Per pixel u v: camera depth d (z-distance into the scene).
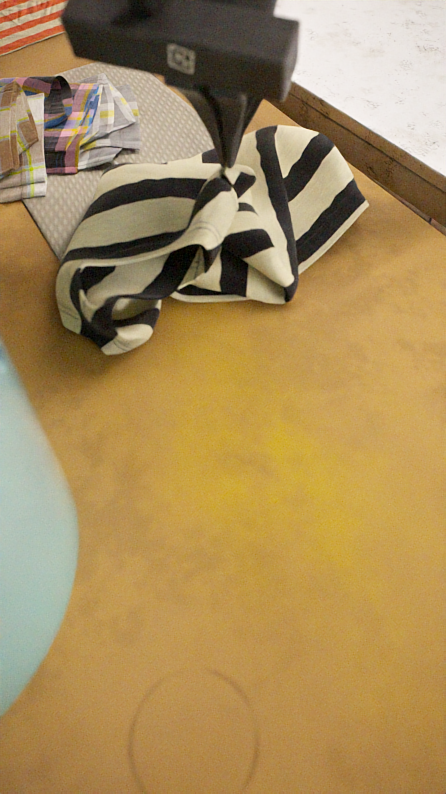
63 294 0.445
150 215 0.466
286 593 0.345
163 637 0.332
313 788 0.291
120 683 0.319
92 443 0.404
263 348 0.450
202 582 0.349
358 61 0.686
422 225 0.529
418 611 0.339
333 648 0.328
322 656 0.326
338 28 0.733
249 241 0.447
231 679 0.320
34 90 0.619
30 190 0.550
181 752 0.300
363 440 0.404
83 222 0.482
